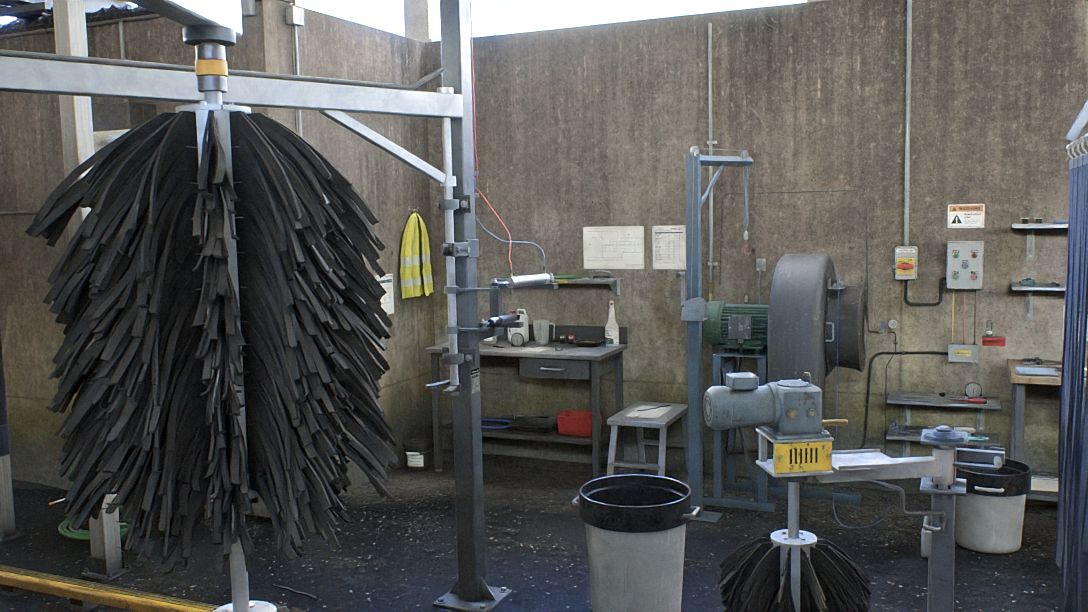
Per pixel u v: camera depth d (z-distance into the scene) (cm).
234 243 210.9
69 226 480.8
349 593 466.6
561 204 682.4
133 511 189.4
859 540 523.6
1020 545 504.6
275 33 561.1
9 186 649.3
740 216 632.0
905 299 590.2
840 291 557.4
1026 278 552.3
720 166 566.1
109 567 496.0
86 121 478.0
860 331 544.6
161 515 188.2
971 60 568.0
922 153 583.7
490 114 698.0
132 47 593.3
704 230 642.6
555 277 671.7
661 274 657.7
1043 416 571.0
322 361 197.6
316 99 375.5
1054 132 554.2
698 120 637.0
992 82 564.6
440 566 499.3
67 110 473.6
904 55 582.4
